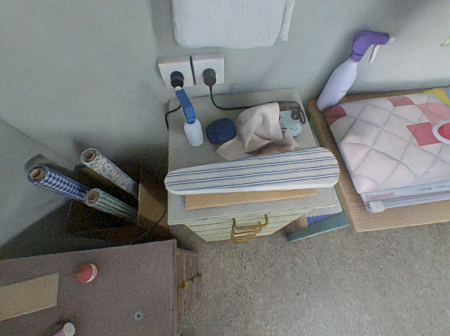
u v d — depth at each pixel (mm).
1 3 405
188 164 578
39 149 816
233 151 591
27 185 749
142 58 544
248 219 675
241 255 1263
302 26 514
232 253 1268
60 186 717
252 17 400
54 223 851
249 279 1208
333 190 1200
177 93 477
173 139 614
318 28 523
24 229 721
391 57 632
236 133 581
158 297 529
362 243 1287
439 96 729
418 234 1307
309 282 1199
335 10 488
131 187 988
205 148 600
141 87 630
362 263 1239
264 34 435
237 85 659
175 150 598
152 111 732
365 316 1128
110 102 671
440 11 518
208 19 385
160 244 583
